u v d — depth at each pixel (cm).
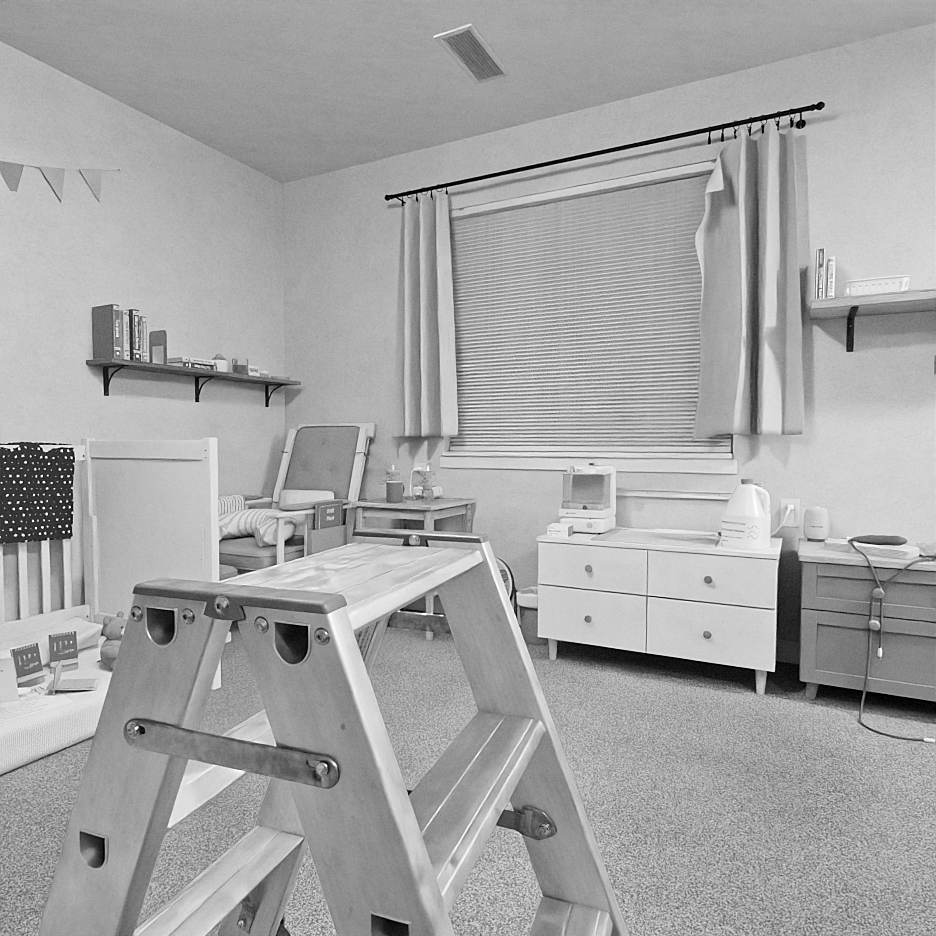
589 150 295.8
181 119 306.2
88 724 193.6
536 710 86.0
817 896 128.0
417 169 338.4
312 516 299.3
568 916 83.0
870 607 211.4
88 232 278.9
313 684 51.7
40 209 261.2
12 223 252.1
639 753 187.1
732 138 267.8
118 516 258.4
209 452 230.7
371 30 240.1
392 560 79.7
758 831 149.5
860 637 214.6
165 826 60.8
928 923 120.8
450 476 336.4
